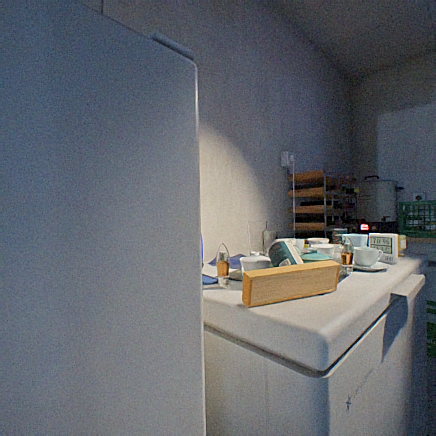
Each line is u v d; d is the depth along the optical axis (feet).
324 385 1.250
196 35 3.696
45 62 0.674
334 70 7.179
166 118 0.933
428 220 5.629
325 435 1.254
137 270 0.852
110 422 0.788
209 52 3.872
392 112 7.415
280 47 5.246
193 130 1.020
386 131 7.532
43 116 0.670
